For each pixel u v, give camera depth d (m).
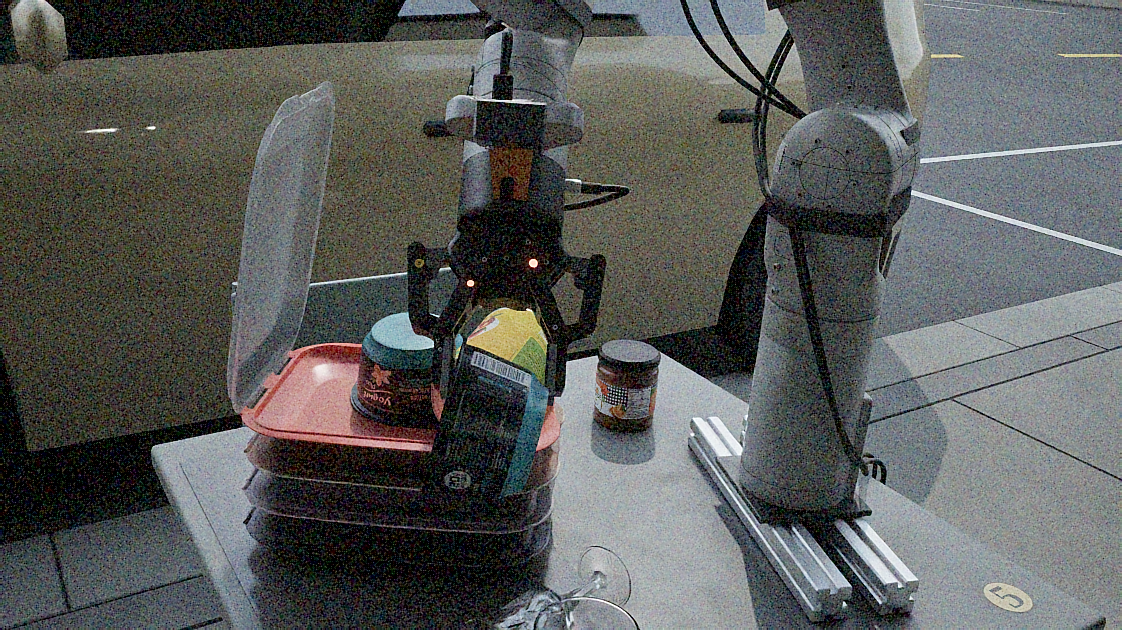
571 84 2.240
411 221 2.118
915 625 0.729
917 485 2.400
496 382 0.569
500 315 0.776
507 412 0.562
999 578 0.793
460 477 0.564
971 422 2.757
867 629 0.721
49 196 1.732
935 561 0.810
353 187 2.024
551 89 0.681
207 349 1.983
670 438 0.984
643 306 2.593
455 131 0.633
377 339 0.762
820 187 0.710
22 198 1.711
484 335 0.737
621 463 0.929
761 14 3.834
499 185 0.626
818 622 0.725
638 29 3.455
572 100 2.249
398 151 2.053
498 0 0.711
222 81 1.848
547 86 0.680
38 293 1.774
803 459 0.785
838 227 0.709
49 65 1.532
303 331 1.128
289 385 0.797
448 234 2.177
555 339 0.633
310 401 0.790
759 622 0.720
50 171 1.723
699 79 2.437
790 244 0.740
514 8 0.719
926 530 0.853
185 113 1.814
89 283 1.814
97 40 3.186
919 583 0.779
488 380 0.568
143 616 1.766
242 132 1.876
